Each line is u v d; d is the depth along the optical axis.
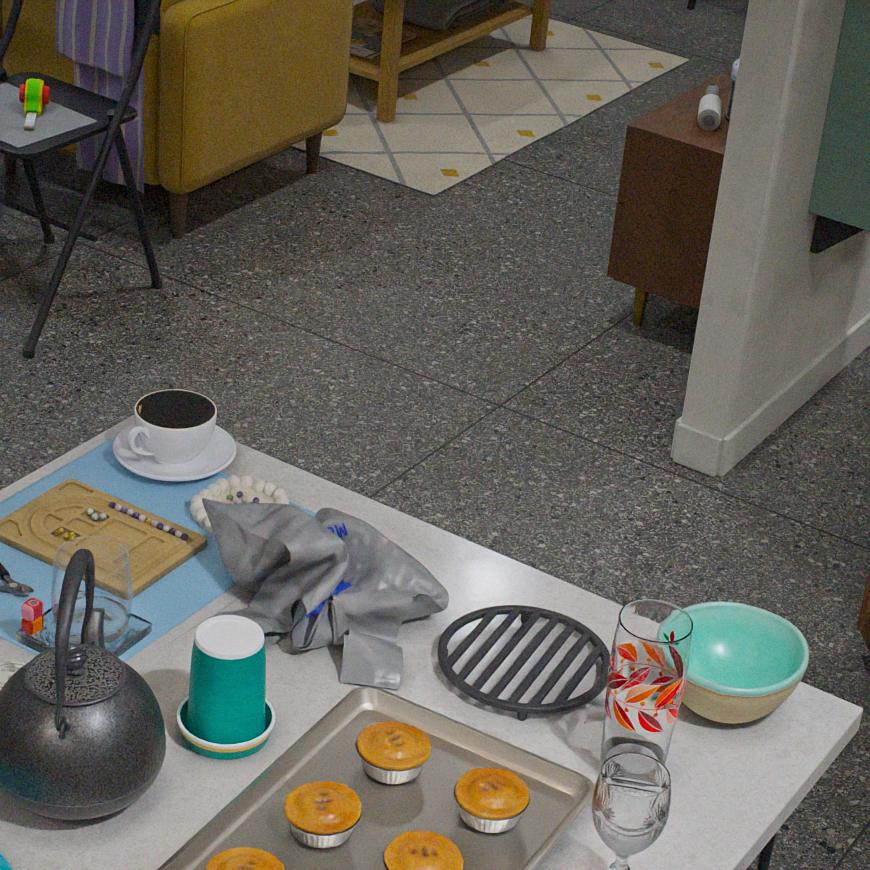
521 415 4.482
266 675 2.090
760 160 3.997
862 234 4.628
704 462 4.319
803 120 4.060
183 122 4.895
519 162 5.728
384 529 2.345
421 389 4.545
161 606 2.176
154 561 2.232
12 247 4.989
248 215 5.267
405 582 2.186
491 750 2.003
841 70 4.100
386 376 4.584
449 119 5.949
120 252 5.016
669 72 6.476
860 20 4.038
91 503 2.319
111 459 2.424
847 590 3.991
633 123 4.672
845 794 3.449
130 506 2.321
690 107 4.787
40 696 1.826
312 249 5.123
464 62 6.376
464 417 4.453
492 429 4.418
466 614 2.182
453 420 4.438
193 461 2.426
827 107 4.147
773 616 2.130
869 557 4.101
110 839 1.859
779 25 3.869
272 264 5.029
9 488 2.353
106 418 4.320
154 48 4.858
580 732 2.053
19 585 2.174
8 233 5.055
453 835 1.901
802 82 3.985
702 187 4.612
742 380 4.266
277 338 4.696
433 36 6.167
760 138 3.979
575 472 4.292
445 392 4.543
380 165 5.609
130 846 1.853
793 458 4.420
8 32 4.682
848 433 4.537
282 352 4.640
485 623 2.171
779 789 2.001
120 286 4.857
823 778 3.481
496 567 2.297
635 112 6.144
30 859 1.827
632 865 1.888
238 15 4.917
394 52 5.785
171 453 2.383
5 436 4.222
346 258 5.095
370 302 4.895
